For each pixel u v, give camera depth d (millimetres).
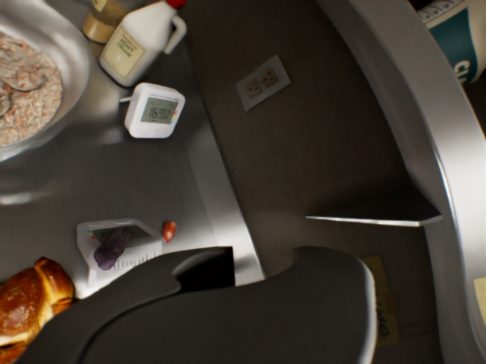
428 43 88
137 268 68
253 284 55
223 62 460
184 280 74
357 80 315
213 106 494
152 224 408
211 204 519
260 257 477
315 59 347
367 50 162
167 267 69
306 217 397
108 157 377
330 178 367
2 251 198
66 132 321
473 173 87
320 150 370
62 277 226
